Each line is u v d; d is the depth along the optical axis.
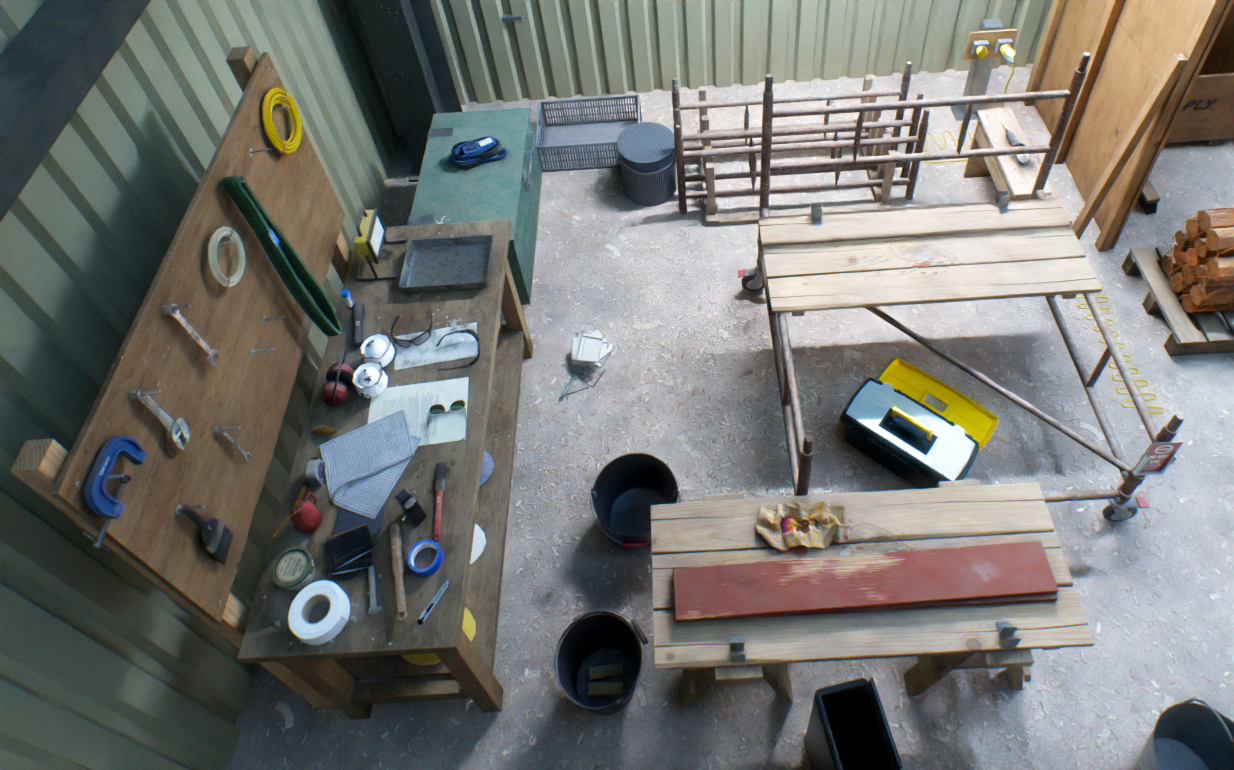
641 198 4.670
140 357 2.084
